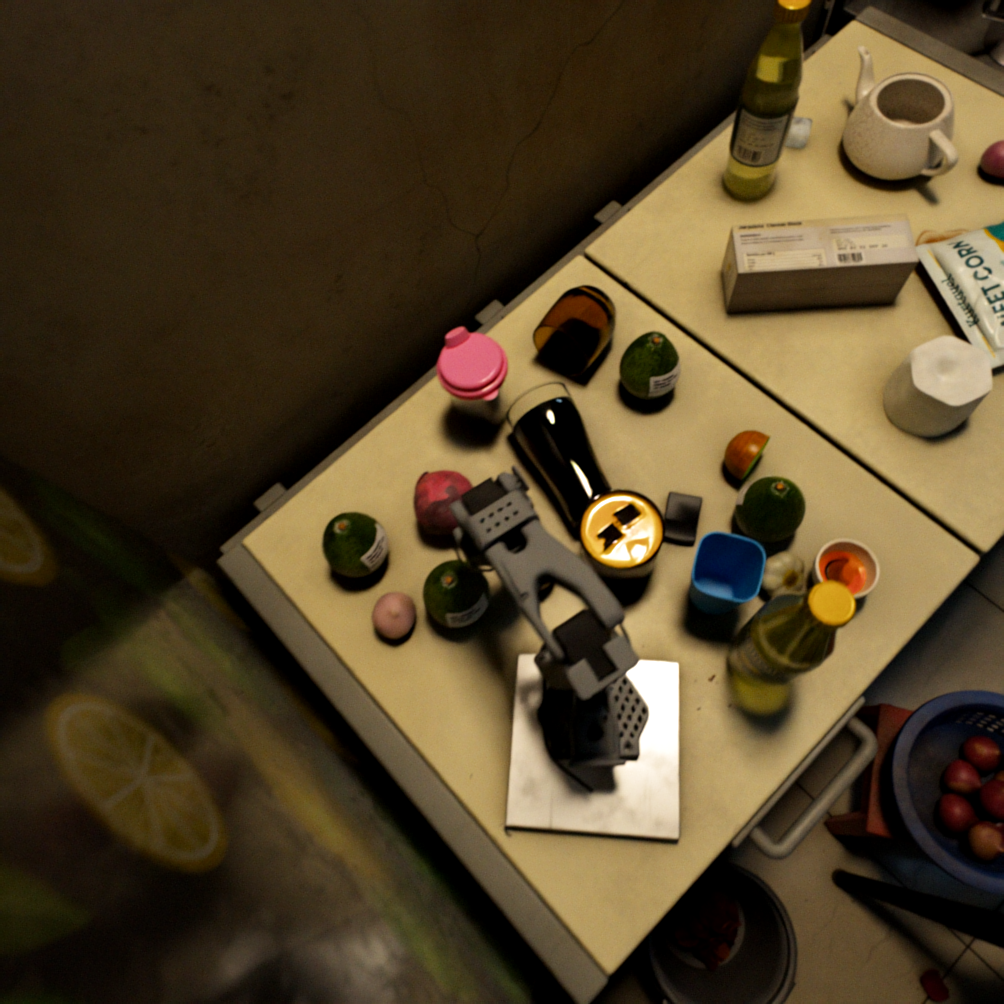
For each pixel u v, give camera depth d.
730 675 0.728
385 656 0.769
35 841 0.247
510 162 0.850
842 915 1.382
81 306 0.596
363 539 0.740
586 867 0.678
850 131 0.909
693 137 1.110
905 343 0.844
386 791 0.725
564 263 1.010
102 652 0.413
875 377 0.832
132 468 0.755
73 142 0.510
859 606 0.740
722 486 0.802
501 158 0.834
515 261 0.995
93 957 0.228
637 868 0.674
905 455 0.794
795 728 0.704
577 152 0.928
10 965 0.200
